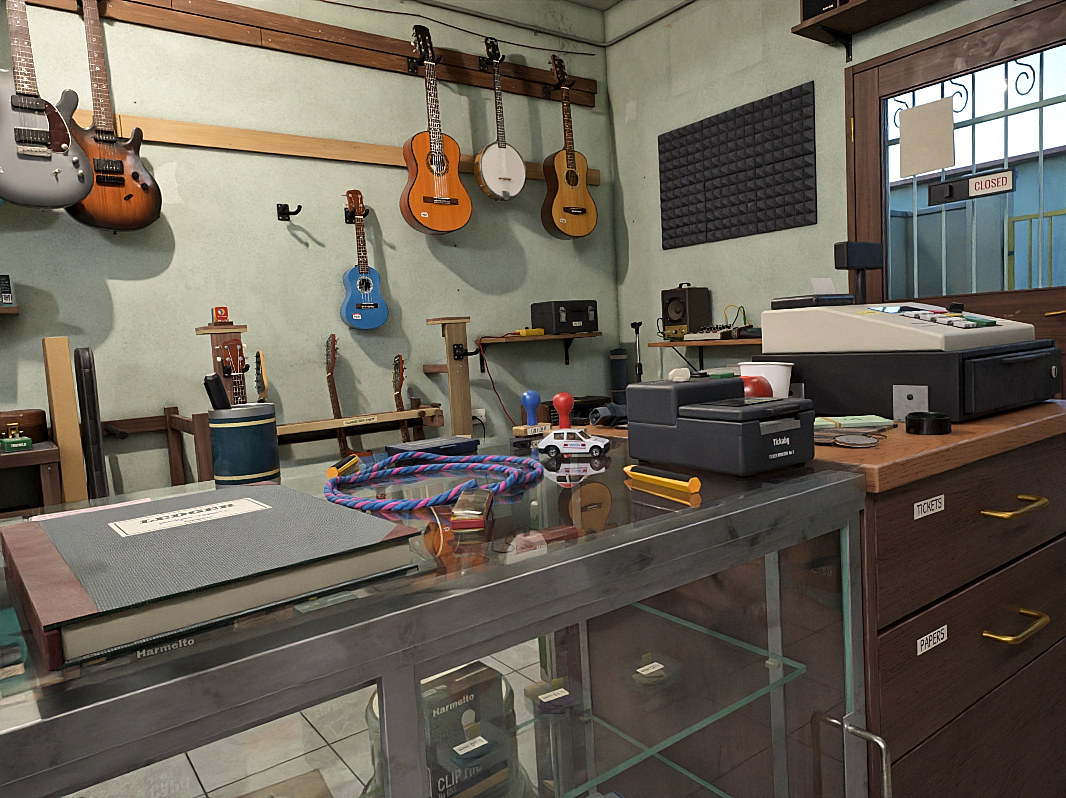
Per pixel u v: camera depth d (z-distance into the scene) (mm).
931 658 859
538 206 3916
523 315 3879
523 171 3677
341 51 3232
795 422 755
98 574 449
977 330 1061
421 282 3518
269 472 832
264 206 3075
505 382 3824
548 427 1122
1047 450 1043
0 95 2298
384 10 3356
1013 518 902
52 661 369
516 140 3819
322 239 3225
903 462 781
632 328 4202
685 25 3694
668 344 3586
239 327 2731
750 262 3512
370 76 3336
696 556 612
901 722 821
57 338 2342
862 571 774
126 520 593
